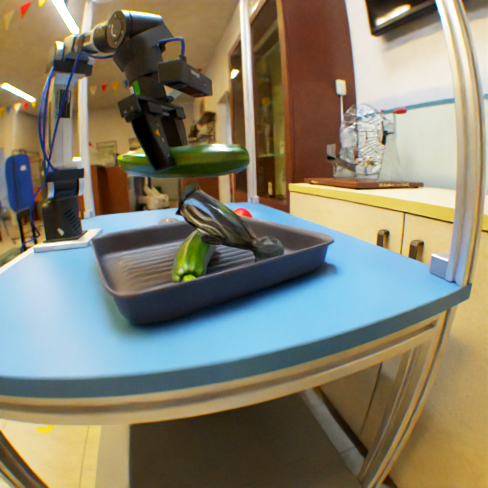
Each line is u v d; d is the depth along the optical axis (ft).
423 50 2.478
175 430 1.967
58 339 0.699
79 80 2.752
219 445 1.826
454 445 1.124
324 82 3.733
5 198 22.077
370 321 0.767
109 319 0.837
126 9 8.282
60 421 0.595
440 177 2.702
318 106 3.790
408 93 2.918
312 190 2.900
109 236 1.518
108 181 14.277
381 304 0.859
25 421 0.563
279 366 0.697
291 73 3.576
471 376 1.137
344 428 2.591
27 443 2.051
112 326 0.795
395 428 1.120
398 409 1.157
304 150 3.878
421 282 0.987
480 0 1.385
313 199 2.920
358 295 0.942
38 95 15.609
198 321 0.835
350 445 2.340
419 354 1.021
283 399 2.310
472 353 1.157
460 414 1.154
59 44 1.302
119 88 18.339
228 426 2.025
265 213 2.796
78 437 2.387
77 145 23.547
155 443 1.813
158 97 1.079
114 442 1.765
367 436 2.087
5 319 0.770
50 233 1.765
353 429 2.323
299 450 1.734
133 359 0.642
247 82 3.318
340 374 0.820
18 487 0.610
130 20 0.946
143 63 1.028
